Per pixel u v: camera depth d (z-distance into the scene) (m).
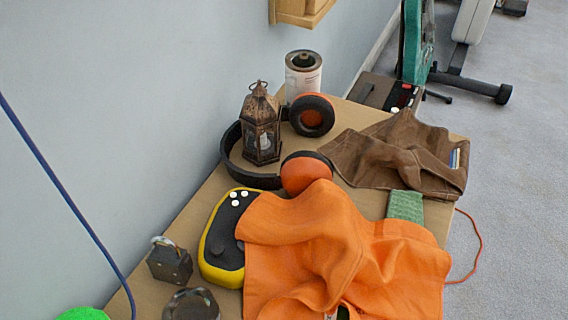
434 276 0.557
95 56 0.429
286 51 0.907
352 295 0.528
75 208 0.405
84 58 0.417
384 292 0.544
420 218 0.616
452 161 0.698
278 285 0.539
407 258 0.553
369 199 0.661
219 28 0.629
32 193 0.412
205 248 0.551
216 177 0.687
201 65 0.616
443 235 0.617
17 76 0.358
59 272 0.482
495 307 1.119
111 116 0.478
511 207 1.352
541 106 1.713
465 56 1.772
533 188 1.409
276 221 0.570
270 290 0.535
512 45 2.034
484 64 1.917
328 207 0.552
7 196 0.387
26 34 0.354
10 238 0.405
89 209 0.494
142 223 0.607
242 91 0.771
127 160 0.530
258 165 0.699
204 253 0.546
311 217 0.552
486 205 1.356
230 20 0.651
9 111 0.312
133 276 0.563
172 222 0.625
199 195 0.660
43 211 0.432
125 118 0.501
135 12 0.461
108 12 0.426
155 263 0.523
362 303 0.526
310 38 1.024
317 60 0.731
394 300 0.533
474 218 1.319
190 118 0.636
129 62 0.477
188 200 0.714
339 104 0.823
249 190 0.620
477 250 1.239
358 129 0.774
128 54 0.471
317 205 0.564
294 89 0.739
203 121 0.675
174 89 0.574
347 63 1.472
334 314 0.517
